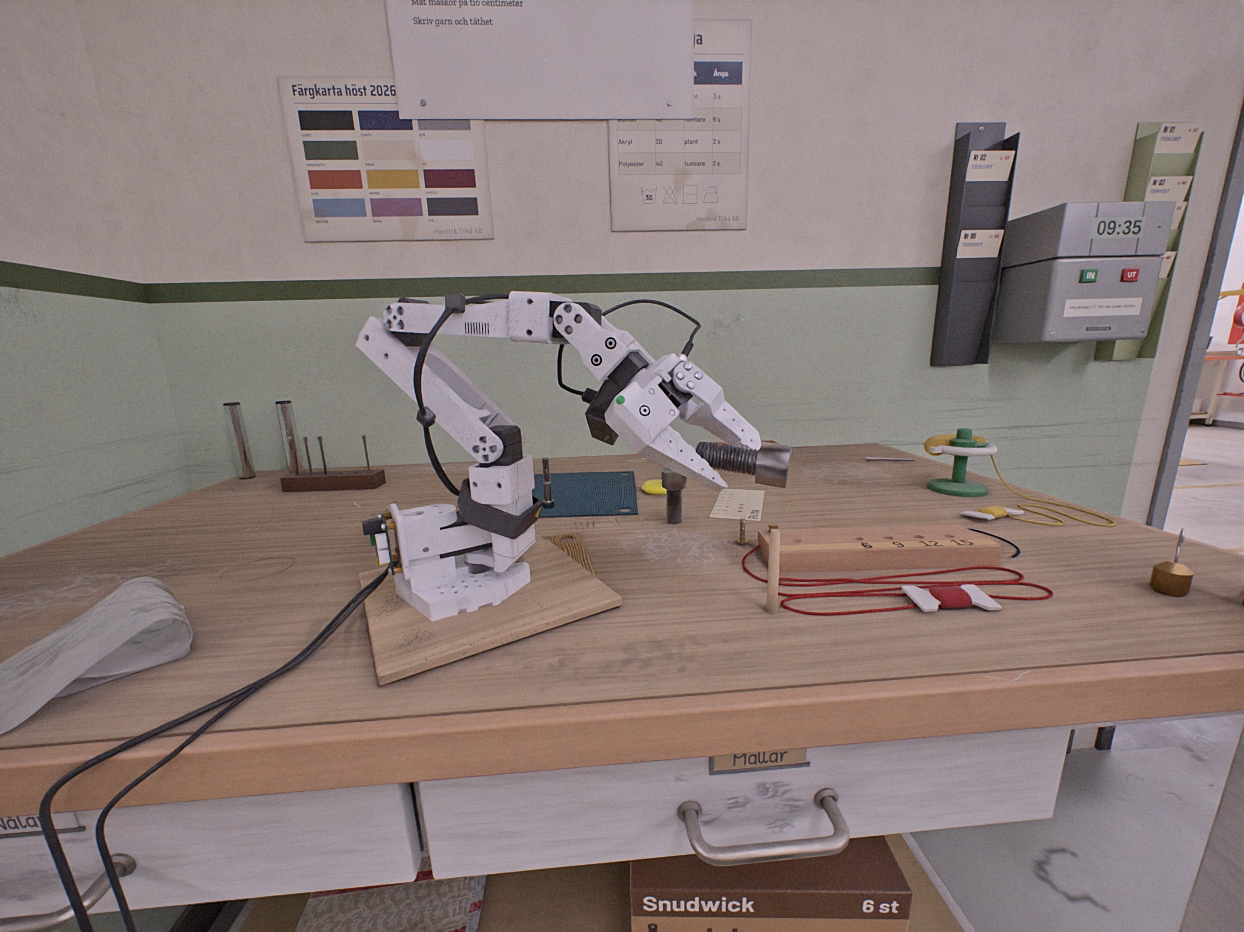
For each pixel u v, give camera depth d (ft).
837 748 1.124
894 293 3.230
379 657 1.068
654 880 2.214
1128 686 1.001
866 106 2.962
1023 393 3.459
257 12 2.635
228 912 3.187
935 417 3.451
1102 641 1.104
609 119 2.866
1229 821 1.409
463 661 1.105
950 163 3.072
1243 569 1.420
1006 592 1.333
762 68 2.874
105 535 2.021
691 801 1.125
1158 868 3.274
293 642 1.202
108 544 1.916
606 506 2.171
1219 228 3.259
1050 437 3.552
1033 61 2.973
